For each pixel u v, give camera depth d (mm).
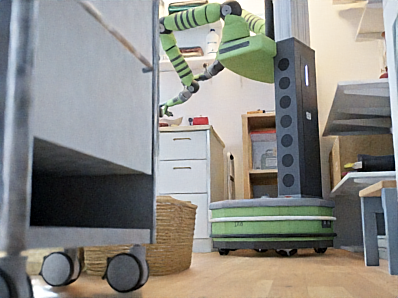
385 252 1750
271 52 2370
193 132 2877
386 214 1213
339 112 2602
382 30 2595
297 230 2157
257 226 2165
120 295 850
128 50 809
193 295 837
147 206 932
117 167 854
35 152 691
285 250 2163
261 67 2567
